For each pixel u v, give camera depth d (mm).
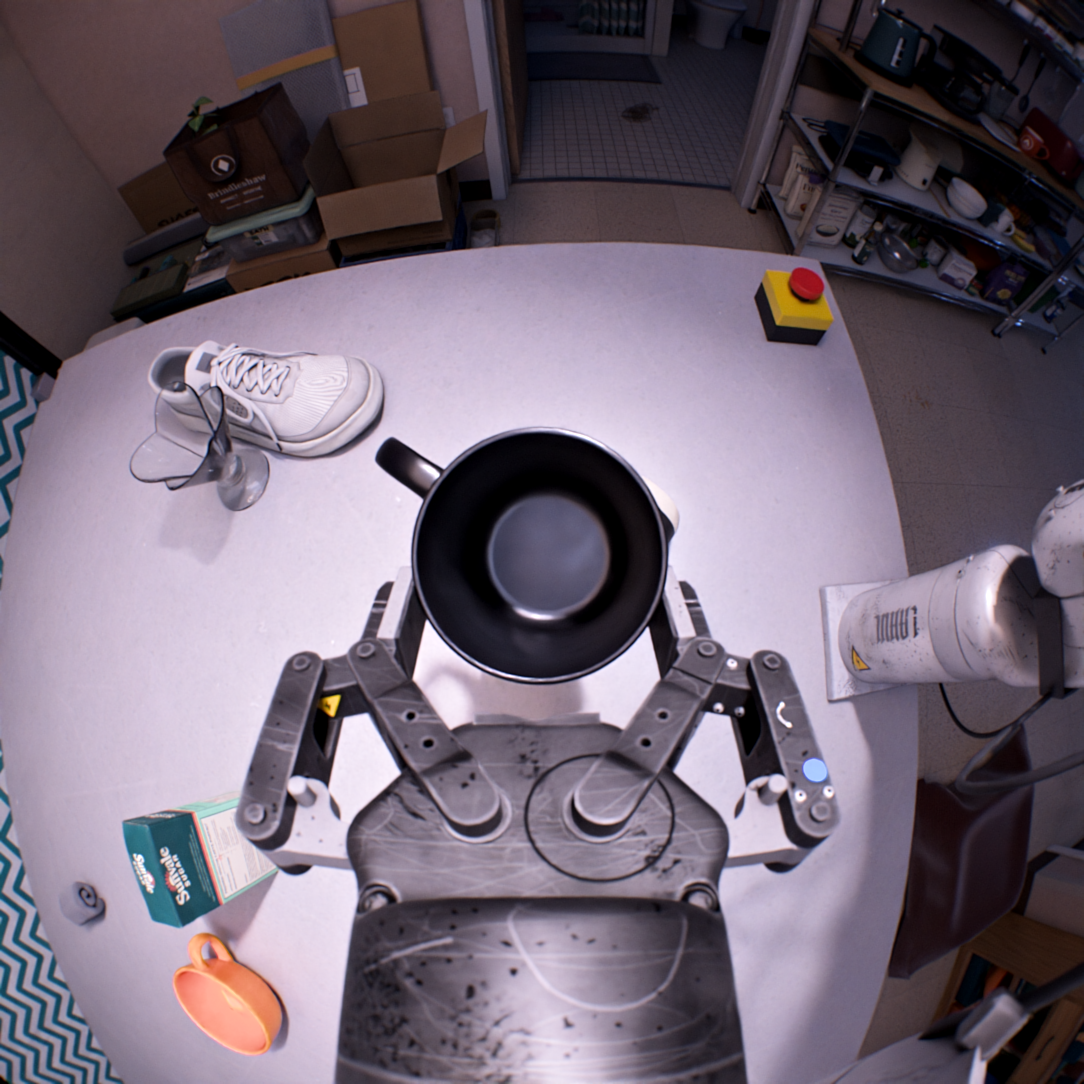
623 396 504
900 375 1424
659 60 2038
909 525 1294
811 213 1244
